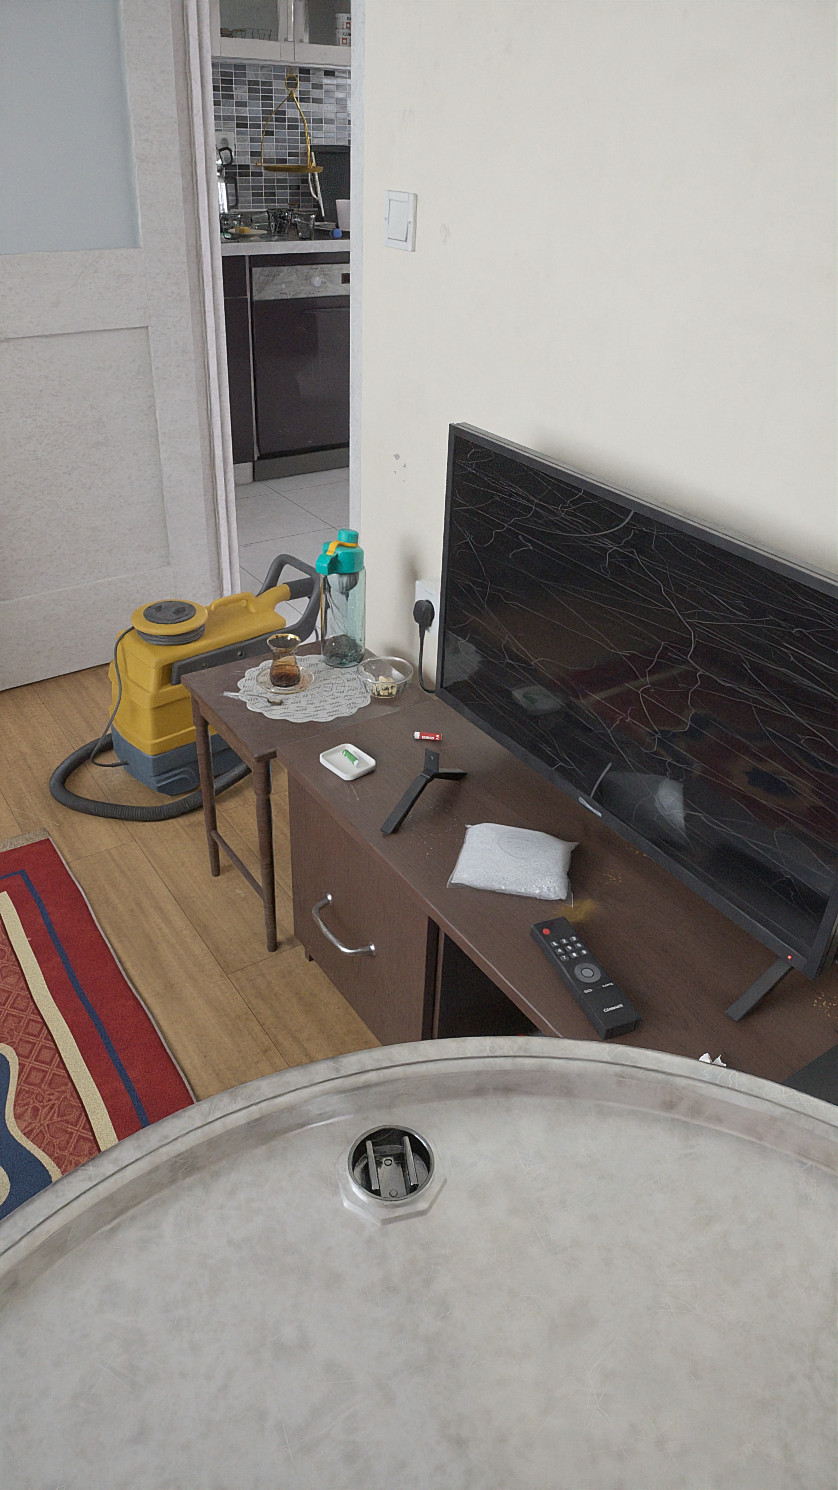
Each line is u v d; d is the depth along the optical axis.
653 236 1.166
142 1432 0.382
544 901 1.250
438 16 1.361
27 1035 1.588
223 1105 0.485
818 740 0.987
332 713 1.635
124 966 1.734
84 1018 1.624
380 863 1.325
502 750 1.545
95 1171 0.451
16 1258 0.418
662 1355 0.416
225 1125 0.479
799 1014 1.103
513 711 1.415
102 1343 0.411
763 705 1.034
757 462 1.135
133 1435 0.381
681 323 1.168
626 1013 1.071
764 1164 0.498
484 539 1.360
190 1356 0.408
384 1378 0.404
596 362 1.300
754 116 1.013
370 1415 0.392
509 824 1.383
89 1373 0.400
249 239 3.576
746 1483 0.375
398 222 1.556
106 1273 0.437
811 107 0.960
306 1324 0.422
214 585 2.796
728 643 1.050
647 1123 0.517
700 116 1.066
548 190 1.284
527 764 1.416
